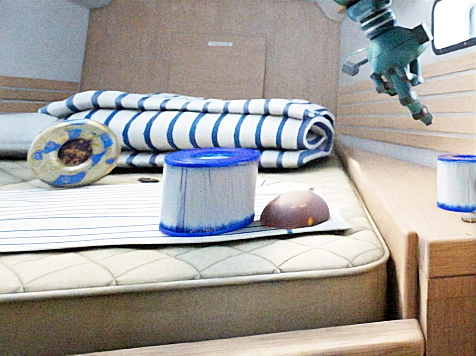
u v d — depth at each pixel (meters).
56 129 0.729
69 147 0.751
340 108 2.224
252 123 0.980
